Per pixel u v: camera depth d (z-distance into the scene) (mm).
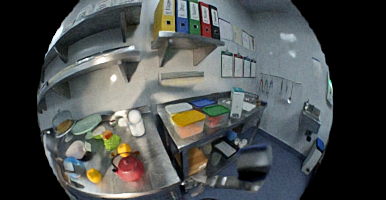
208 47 654
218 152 1190
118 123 645
